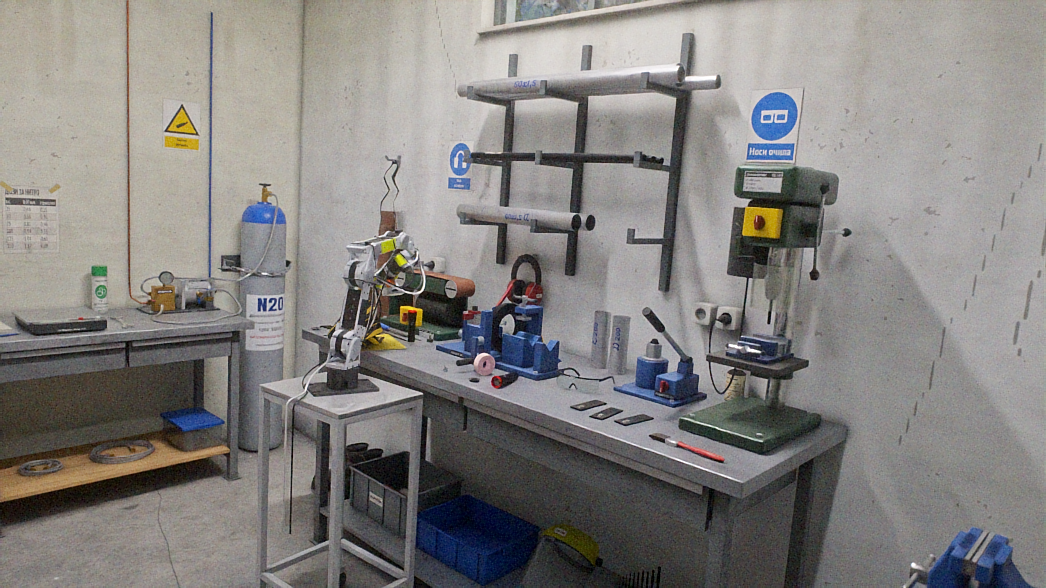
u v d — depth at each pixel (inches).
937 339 72.92
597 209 102.18
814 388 81.92
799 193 68.56
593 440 71.59
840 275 79.26
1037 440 67.49
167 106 137.16
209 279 141.93
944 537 73.41
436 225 127.22
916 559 75.36
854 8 76.79
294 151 157.77
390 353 98.42
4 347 105.24
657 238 91.09
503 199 113.83
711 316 88.89
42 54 121.49
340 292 150.14
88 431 135.27
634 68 89.80
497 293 117.31
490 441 84.46
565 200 106.21
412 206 131.71
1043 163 66.08
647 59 95.11
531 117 110.07
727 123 87.66
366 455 138.03
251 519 121.32
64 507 120.83
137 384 140.55
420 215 130.22
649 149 95.62
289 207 158.82
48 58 122.20
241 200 150.58
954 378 72.04
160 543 111.38
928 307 73.34
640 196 97.00
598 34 100.46
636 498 70.23
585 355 105.10
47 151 124.03
